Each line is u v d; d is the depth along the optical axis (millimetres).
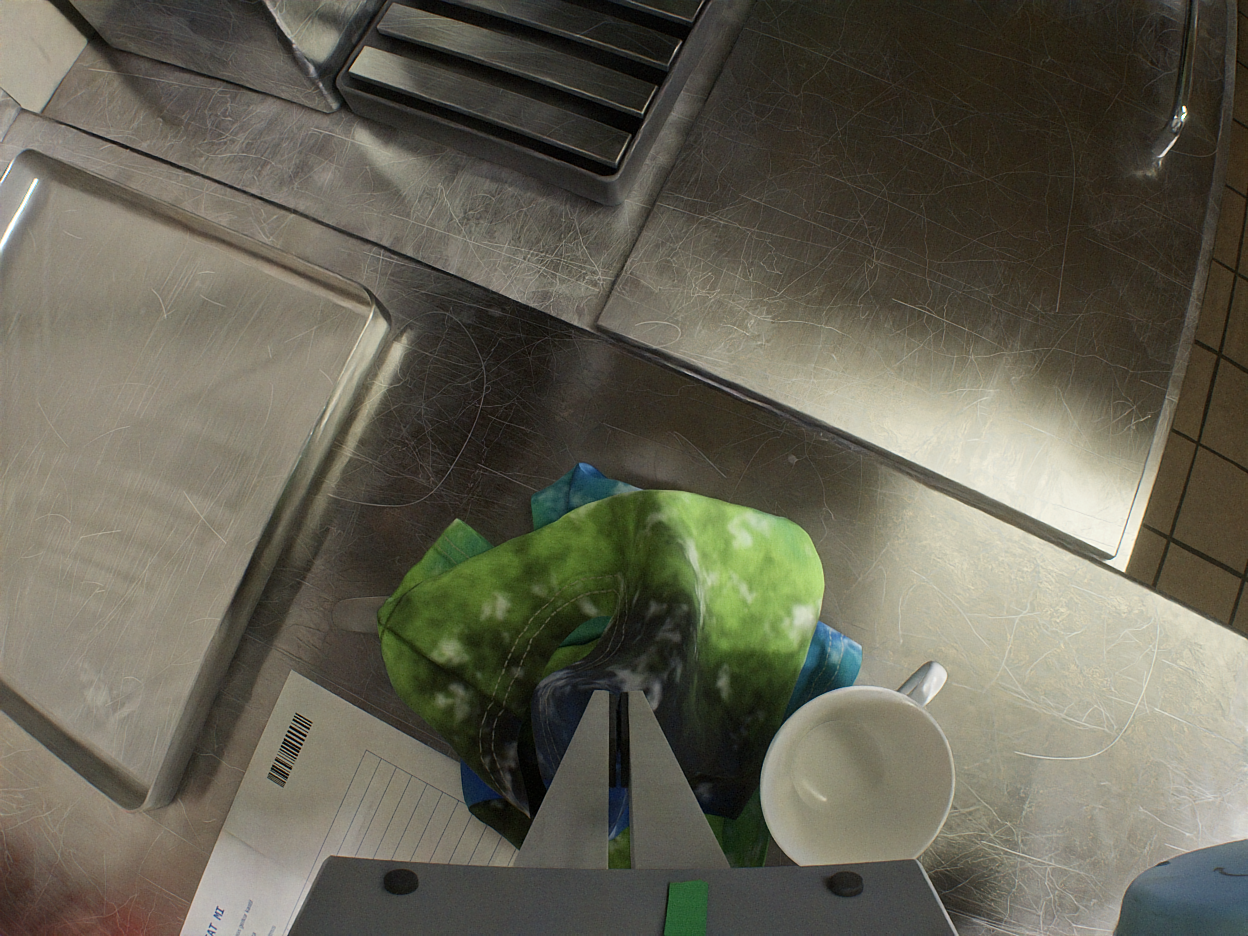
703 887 153
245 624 403
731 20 481
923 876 153
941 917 140
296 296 438
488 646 377
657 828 202
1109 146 439
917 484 395
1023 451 415
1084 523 406
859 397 427
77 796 403
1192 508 1271
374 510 416
